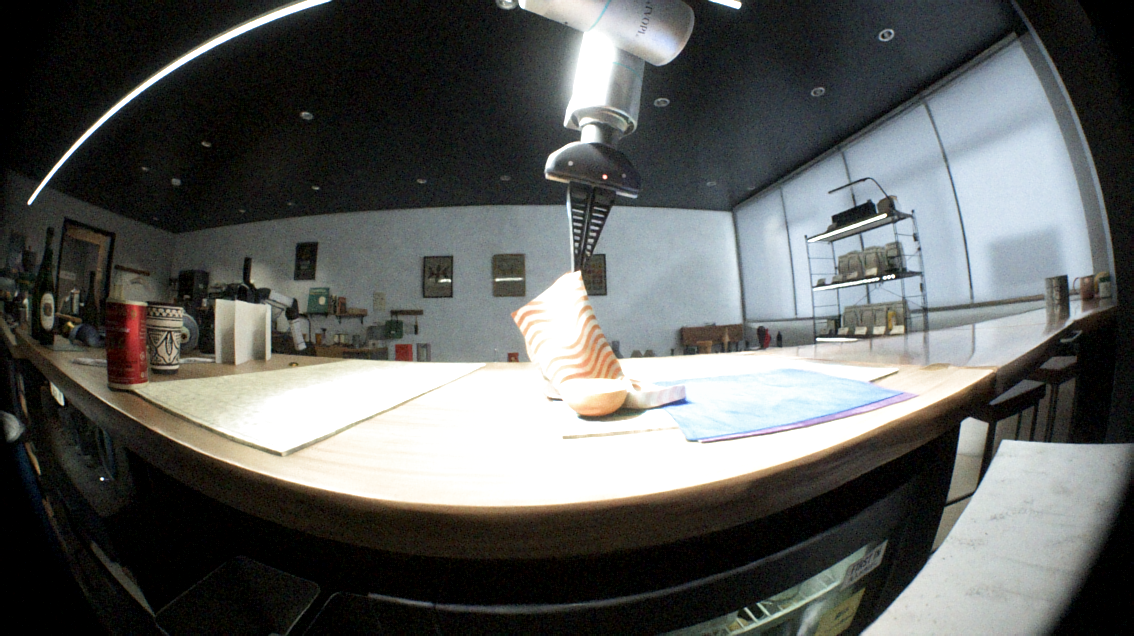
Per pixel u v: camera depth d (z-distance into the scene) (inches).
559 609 6.04
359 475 6.96
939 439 8.46
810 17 42.68
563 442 10.68
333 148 83.96
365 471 7.26
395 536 6.01
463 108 76.27
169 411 6.64
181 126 47.36
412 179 114.23
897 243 62.81
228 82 43.18
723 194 139.94
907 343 21.82
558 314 16.59
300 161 86.64
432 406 15.22
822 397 11.67
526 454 9.58
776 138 89.69
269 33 36.87
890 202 62.38
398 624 5.34
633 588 6.67
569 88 71.72
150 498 8.10
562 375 15.84
